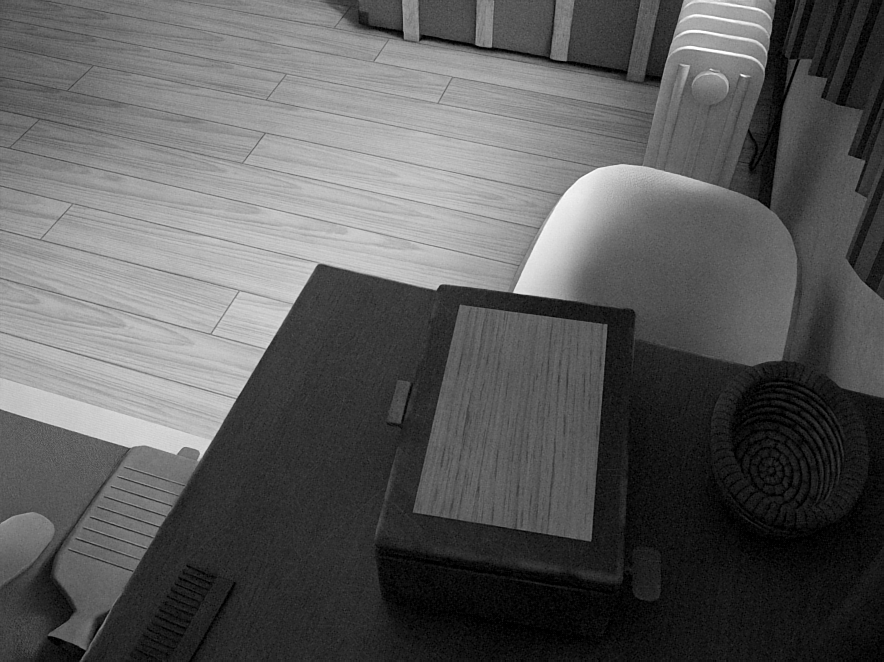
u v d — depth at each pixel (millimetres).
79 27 2337
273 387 613
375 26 2338
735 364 626
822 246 1128
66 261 1753
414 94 2131
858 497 504
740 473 509
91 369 1572
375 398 607
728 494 518
